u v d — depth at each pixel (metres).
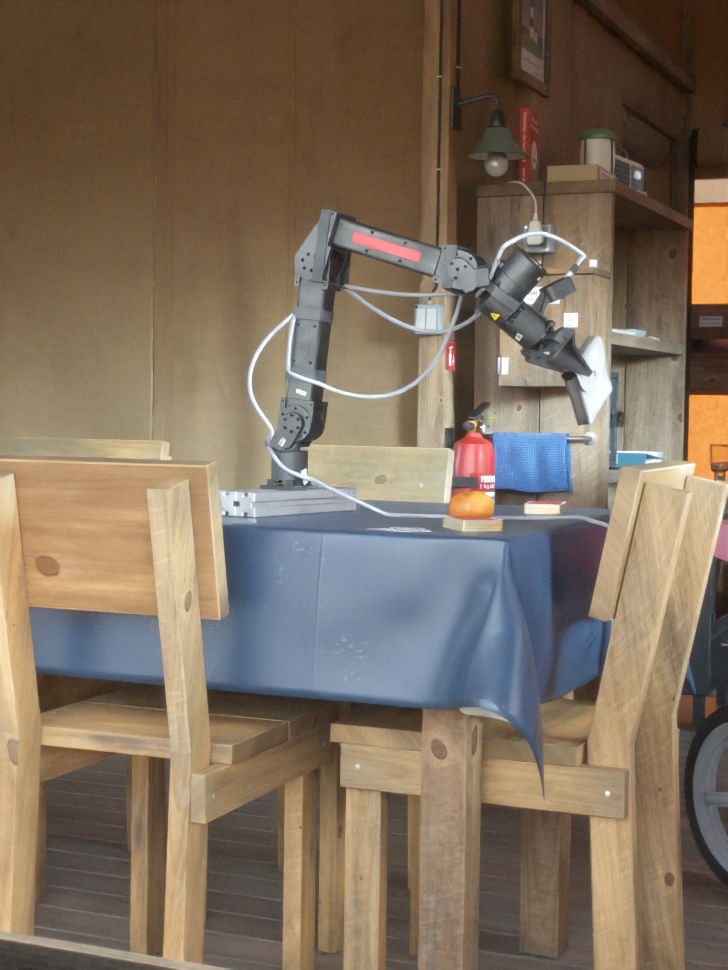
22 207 4.451
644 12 5.880
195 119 4.242
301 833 2.687
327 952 2.861
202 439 4.270
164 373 4.303
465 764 2.362
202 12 4.229
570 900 3.183
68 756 2.615
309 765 2.645
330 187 4.096
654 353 4.632
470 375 4.225
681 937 2.676
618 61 5.509
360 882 2.568
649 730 2.671
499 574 2.224
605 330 3.924
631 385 4.791
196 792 2.314
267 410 4.181
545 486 3.957
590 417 2.630
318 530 2.351
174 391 4.293
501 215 4.041
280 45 4.134
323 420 2.735
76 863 3.387
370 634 2.325
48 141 4.405
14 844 2.424
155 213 4.294
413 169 4.001
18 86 4.439
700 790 3.330
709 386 7.859
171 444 4.302
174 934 2.319
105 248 4.354
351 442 4.104
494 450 4.004
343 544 2.330
